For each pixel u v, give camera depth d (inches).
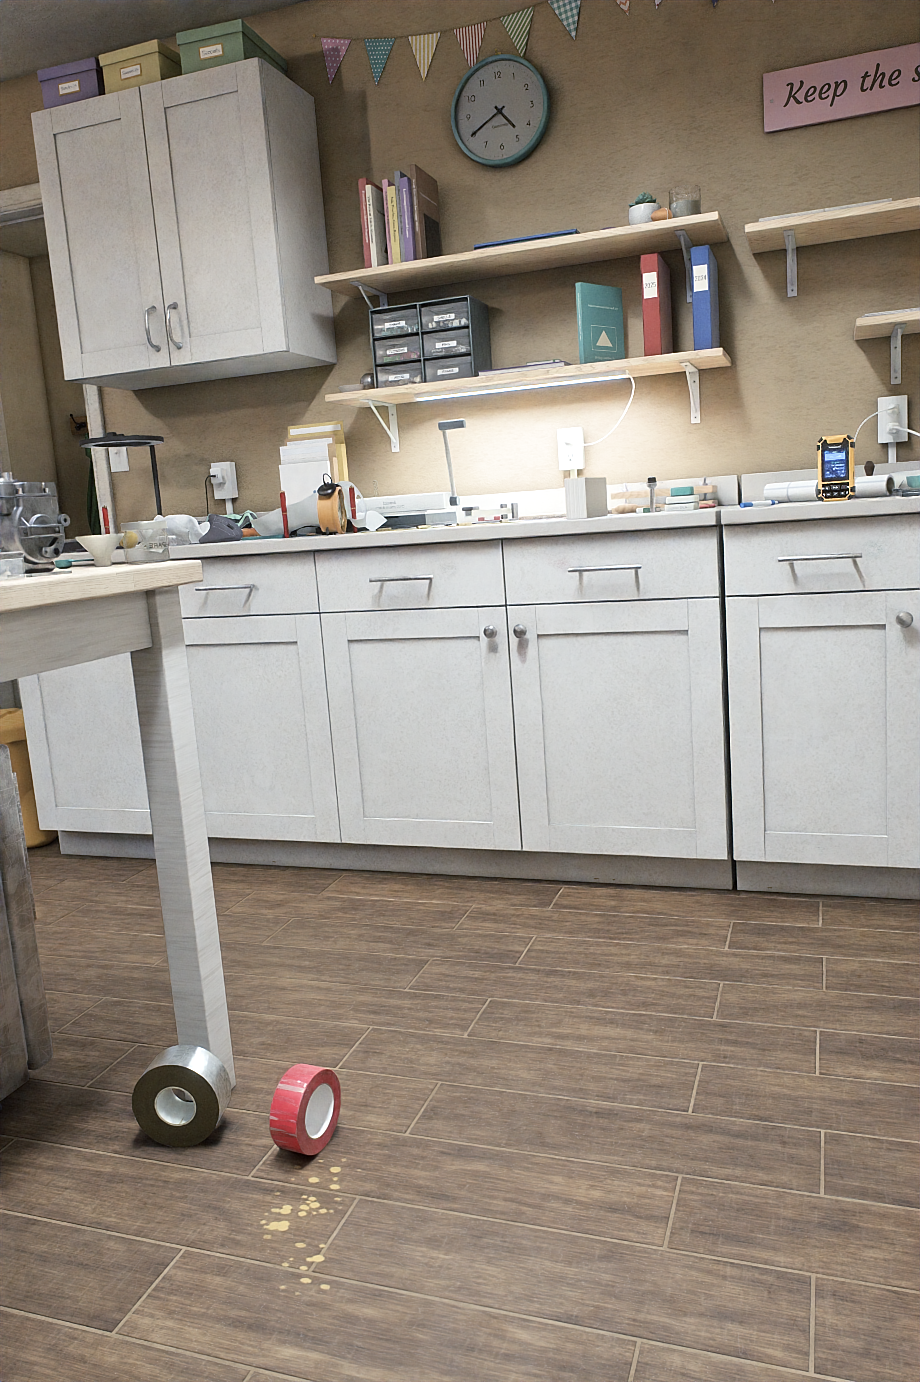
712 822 94.30
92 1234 55.93
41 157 118.51
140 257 116.54
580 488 92.08
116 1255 54.16
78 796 118.51
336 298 122.94
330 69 118.25
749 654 90.61
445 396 113.21
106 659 113.88
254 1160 61.42
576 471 116.82
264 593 105.54
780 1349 45.20
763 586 89.23
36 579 51.30
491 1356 45.95
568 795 98.78
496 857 105.32
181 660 64.38
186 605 108.88
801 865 95.24
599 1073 68.07
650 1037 72.14
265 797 110.15
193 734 65.48
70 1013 82.24
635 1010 76.10
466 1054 71.66
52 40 122.80
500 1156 60.10
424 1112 65.08
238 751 110.27
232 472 130.73
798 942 85.49
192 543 113.84
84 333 121.04
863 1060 67.33
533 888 101.90
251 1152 62.23
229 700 109.53
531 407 117.50
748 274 107.59
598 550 93.43
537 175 112.87
